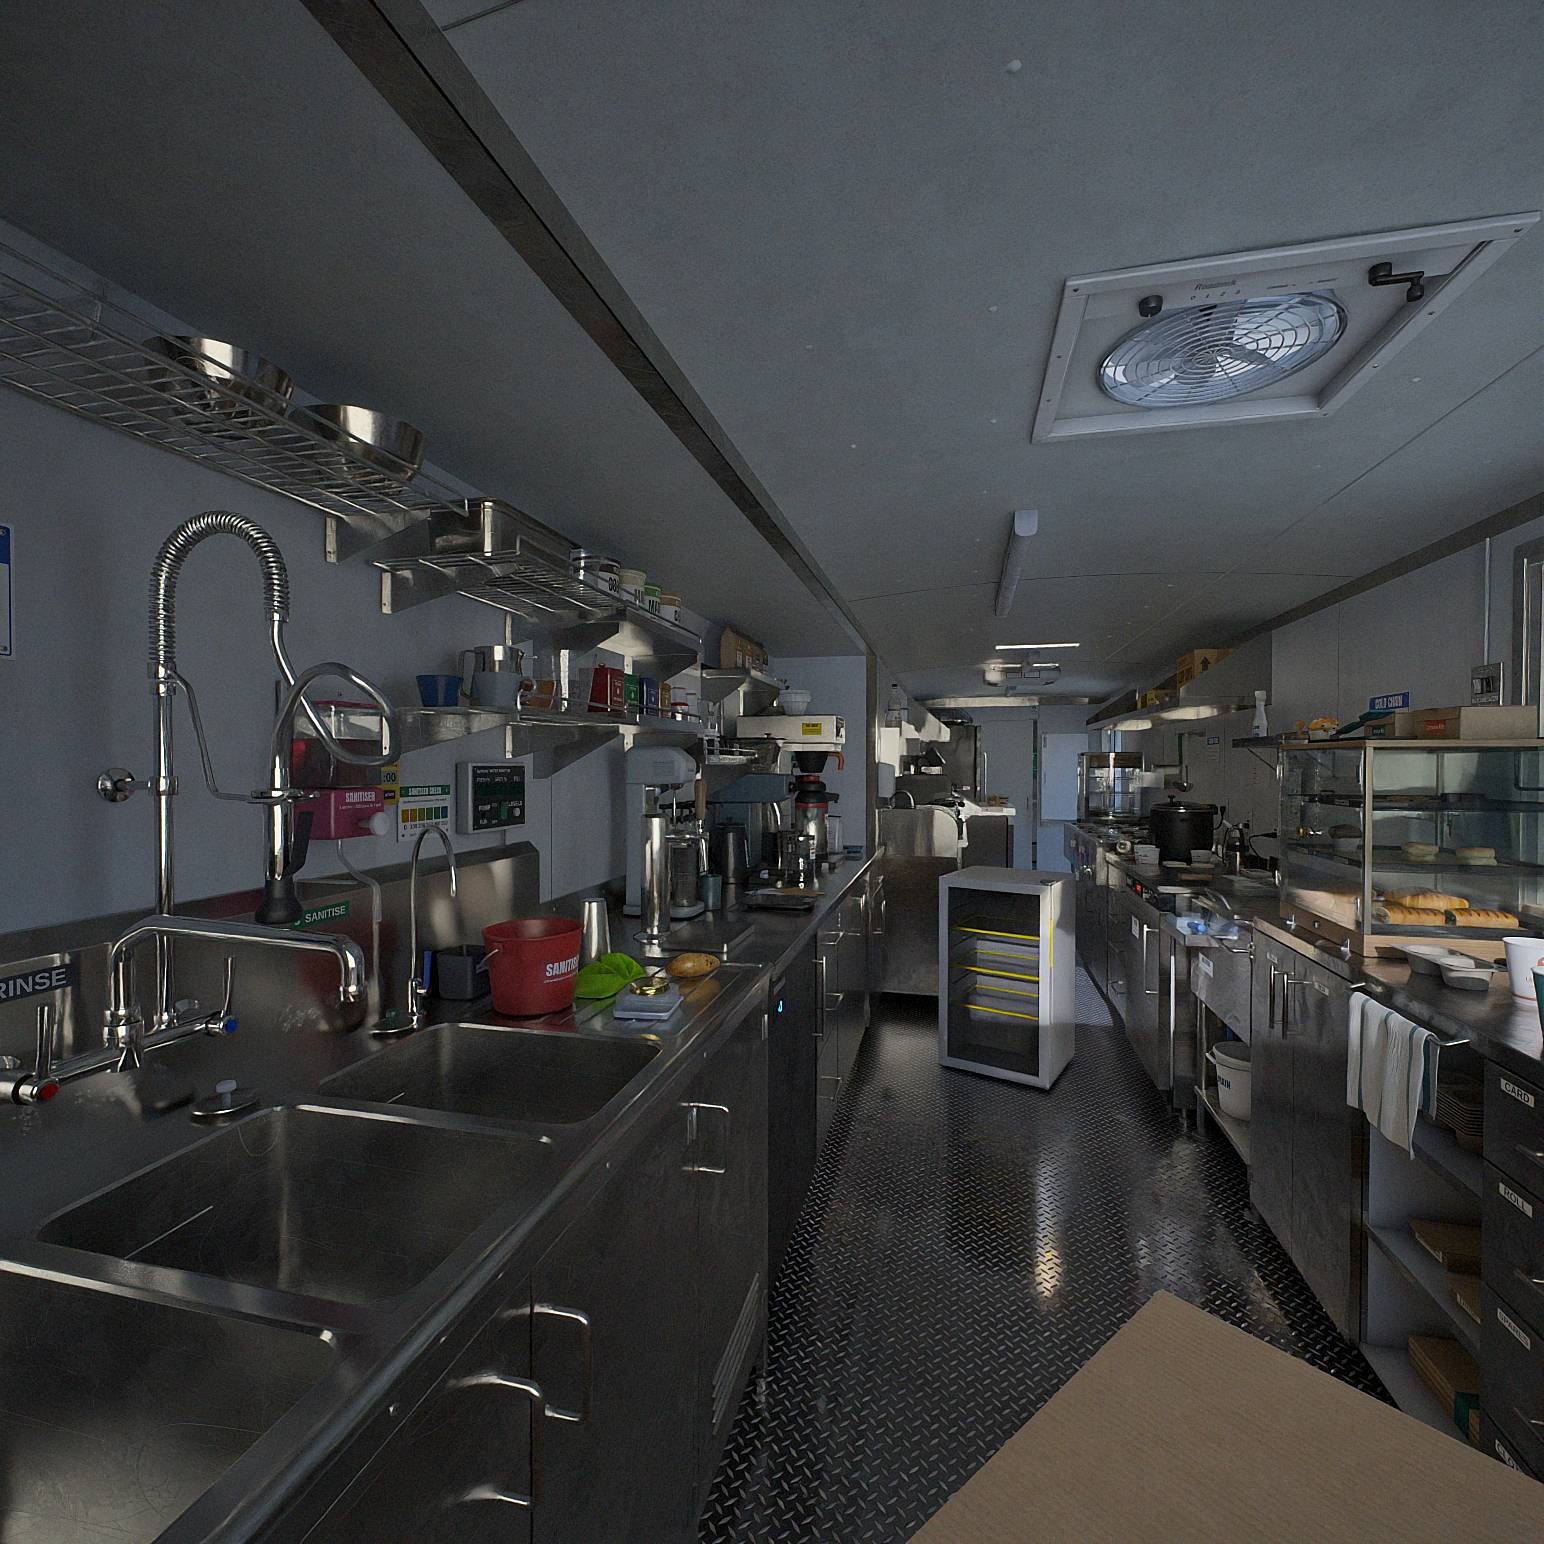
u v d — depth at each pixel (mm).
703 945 1817
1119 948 3840
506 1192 928
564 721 1612
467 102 707
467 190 788
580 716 1476
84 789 915
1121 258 1049
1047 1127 2859
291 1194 998
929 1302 1929
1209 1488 464
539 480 1602
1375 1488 464
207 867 1066
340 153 743
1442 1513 449
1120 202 943
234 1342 623
